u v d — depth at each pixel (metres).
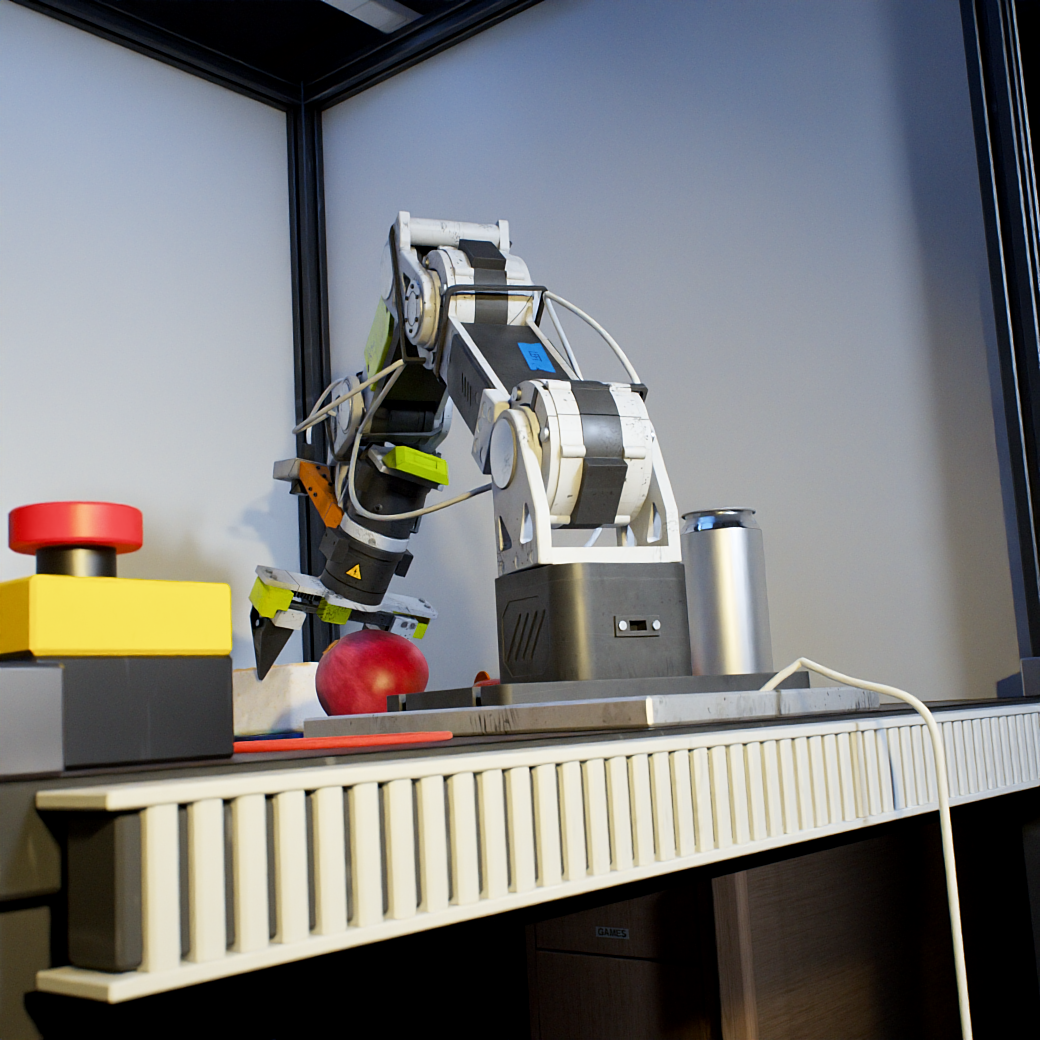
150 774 0.326
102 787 0.305
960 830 1.863
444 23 1.340
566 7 1.275
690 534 1.016
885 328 1.034
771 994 1.431
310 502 1.419
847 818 0.544
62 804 0.292
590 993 1.571
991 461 0.972
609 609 0.628
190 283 1.361
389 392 0.977
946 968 1.768
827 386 1.063
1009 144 0.951
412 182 1.397
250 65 1.426
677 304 1.164
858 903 1.607
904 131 1.037
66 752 0.358
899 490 1.017
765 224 1.112
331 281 1.470
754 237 1.118
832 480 1.054
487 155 1.329
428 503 1.345
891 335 1.031
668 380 1.165
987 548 0.969
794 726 0.540
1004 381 0.940
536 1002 1.624
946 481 0.993
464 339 0.776
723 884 1.393
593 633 0.622
